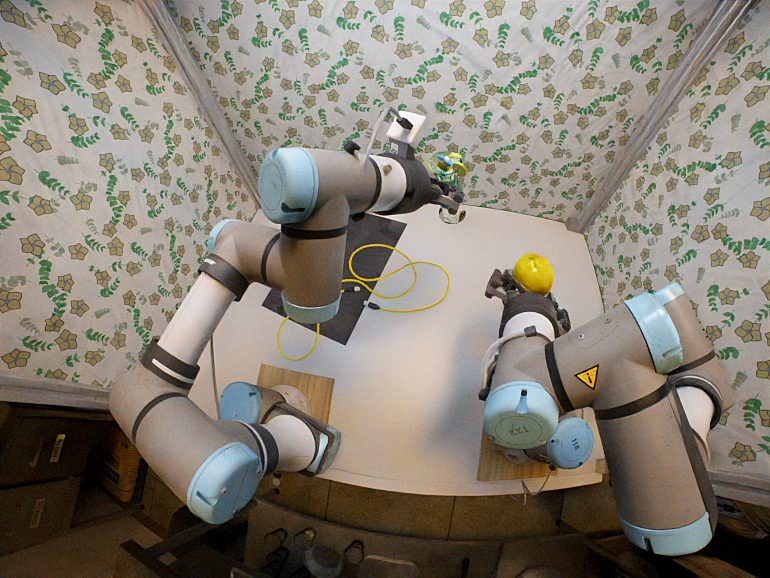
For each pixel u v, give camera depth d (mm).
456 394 555
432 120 537
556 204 705
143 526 777
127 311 367
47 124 152
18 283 158
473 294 661
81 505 645
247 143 610
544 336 217
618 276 557
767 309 164
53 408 538
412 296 666
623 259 533
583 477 432
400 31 332
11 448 348
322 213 184
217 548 683
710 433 221
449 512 985
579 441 297
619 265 552
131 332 379
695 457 79
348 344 617
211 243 236
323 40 350
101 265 296
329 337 626
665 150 333
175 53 299
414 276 691
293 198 155
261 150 641
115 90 228
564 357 152
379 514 995
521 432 158
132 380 149
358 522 975
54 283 210
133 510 814
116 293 337
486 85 420
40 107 136
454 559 708
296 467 291
